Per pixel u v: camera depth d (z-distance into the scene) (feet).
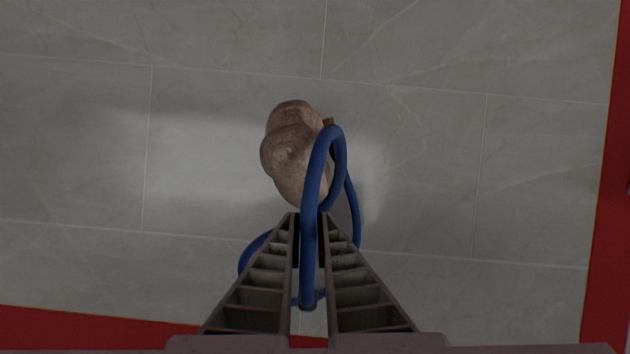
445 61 1.091
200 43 1.088
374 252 1.115
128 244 1.113
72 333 1.124
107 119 1.097
